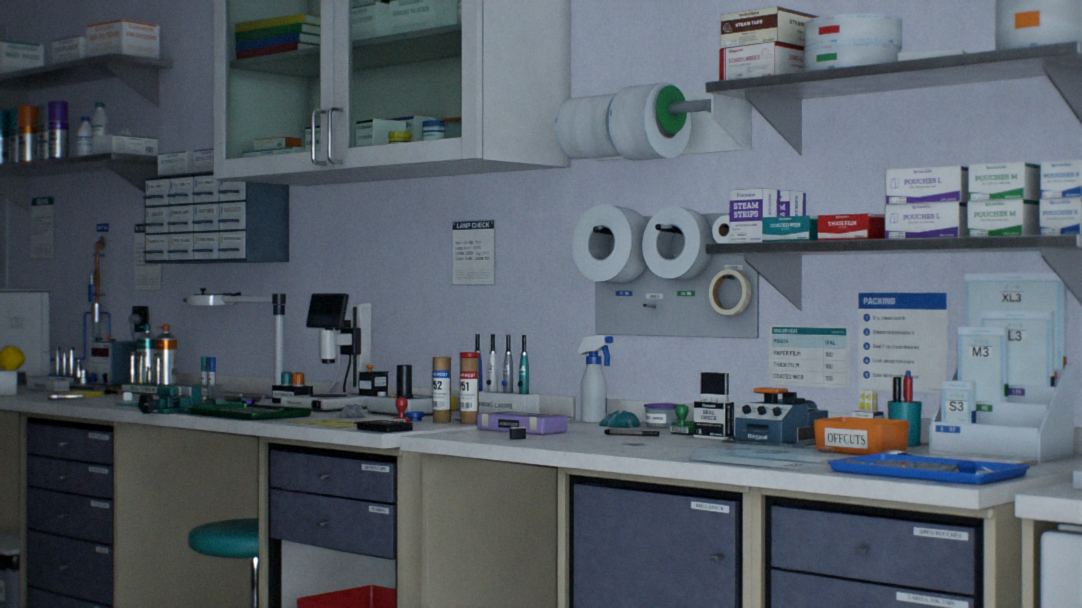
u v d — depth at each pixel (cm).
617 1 364.9
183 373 480.0
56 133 506.2
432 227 407.3
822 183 327.3
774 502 270.2
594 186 369.8
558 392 377.6
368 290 424.4
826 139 326.6
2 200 556.3
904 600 251.8
